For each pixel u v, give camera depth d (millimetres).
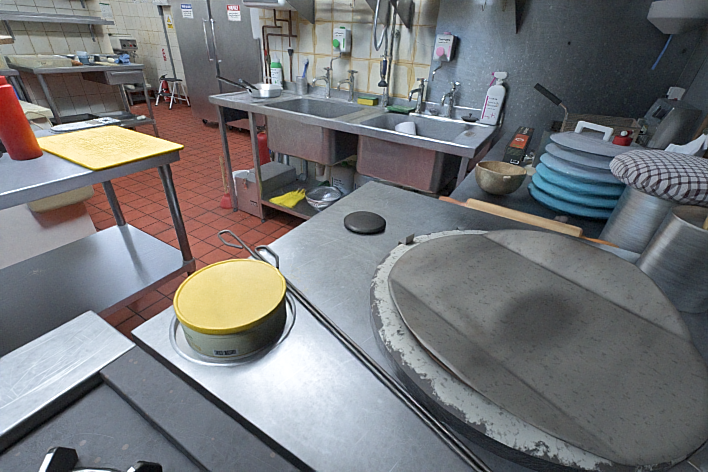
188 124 4947
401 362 430
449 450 370
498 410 377
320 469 347
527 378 414
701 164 672
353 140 2165
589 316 523
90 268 1331
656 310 516
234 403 403
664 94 1545
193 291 496
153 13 5558
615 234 809
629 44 1533
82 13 3486
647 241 758
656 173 671
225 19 3827
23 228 1812
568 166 974
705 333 548
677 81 1515
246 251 2217
